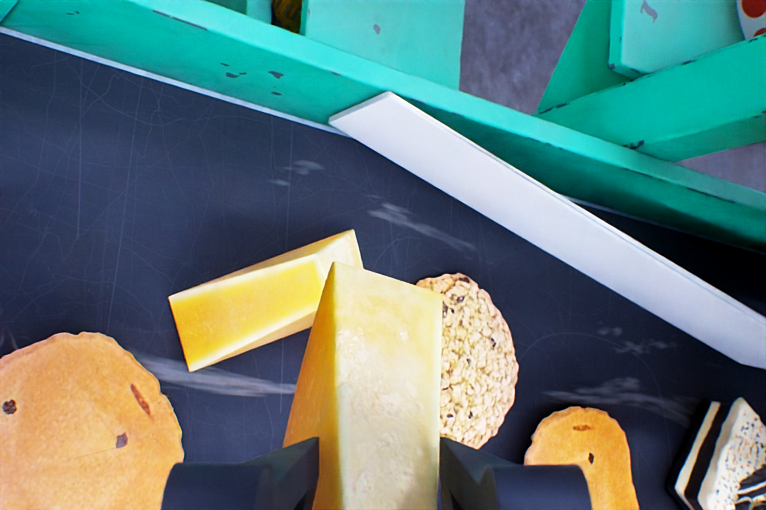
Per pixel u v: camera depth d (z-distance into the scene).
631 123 0.617
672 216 0.711
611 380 0.683
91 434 0.466
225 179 0.537
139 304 0.505
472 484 0.231
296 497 0.248
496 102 1.797
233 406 0.529
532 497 0.205
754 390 0.762
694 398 0.726
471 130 0.565
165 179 0.518
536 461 0.611
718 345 0.720
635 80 0.620
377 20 0.668
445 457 0.269
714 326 0.686
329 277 0.312
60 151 0.490
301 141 0.565
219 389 0.525
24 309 0.475
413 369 0.297
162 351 0.510
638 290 0.664
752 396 0.760
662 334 0.714
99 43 0.492
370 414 0.279
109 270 0.498
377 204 0.590
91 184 0.497
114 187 0.503
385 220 0.592
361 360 0.291
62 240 0.487
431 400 0.292
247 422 0.532
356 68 0.505
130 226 0.506
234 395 0.529
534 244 0.655
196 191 0.527
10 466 0.447
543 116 0.686
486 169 0.557
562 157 0.599
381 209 0.591
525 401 0.640
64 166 0.491
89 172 0.497
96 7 0.451
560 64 0.706
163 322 0.511
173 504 0.204
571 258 0.645
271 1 0.682
